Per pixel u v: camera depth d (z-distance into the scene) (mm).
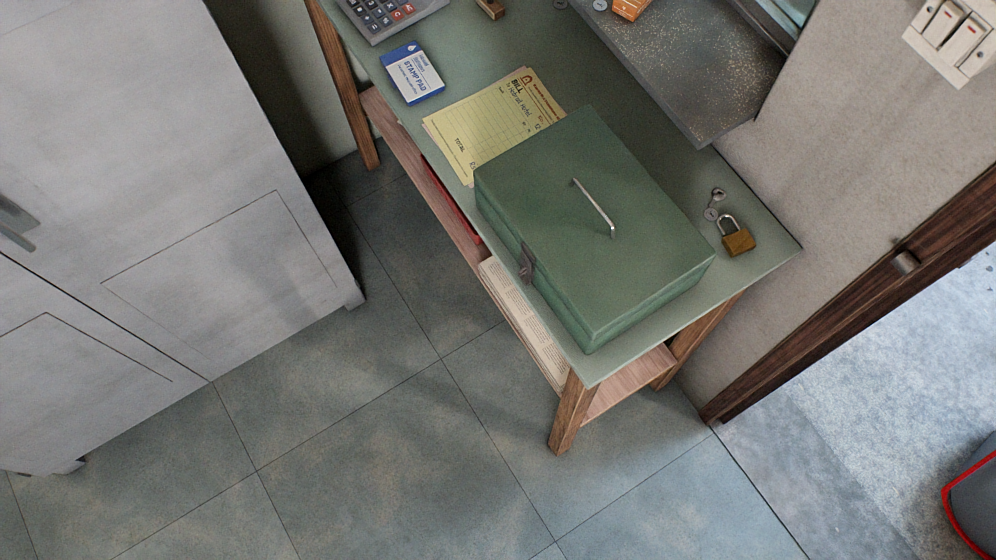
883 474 1808
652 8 1083
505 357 1943
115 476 1849
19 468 1642
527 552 1759
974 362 1909
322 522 1796
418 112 1190
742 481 1810
